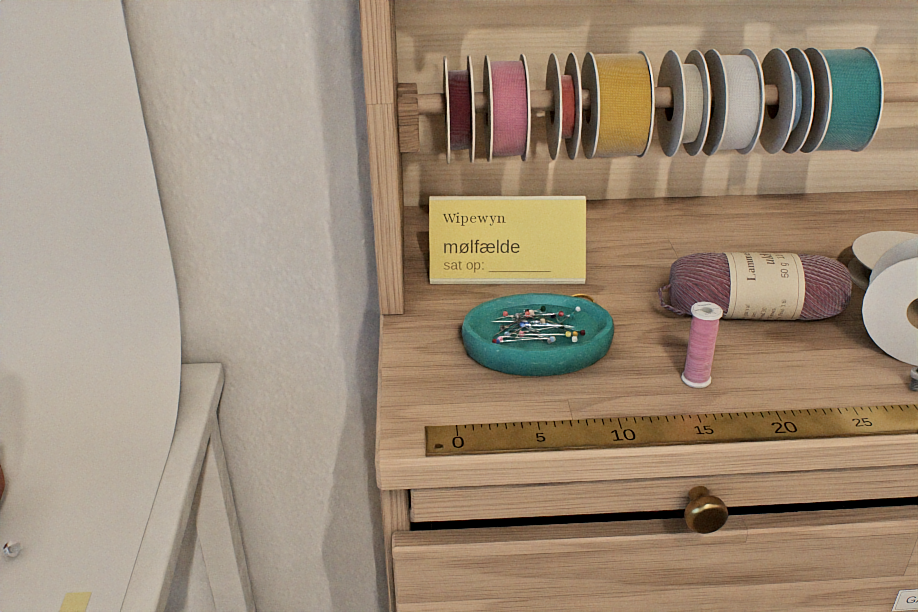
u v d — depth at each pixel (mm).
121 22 724
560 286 714
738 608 641
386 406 593
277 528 1069
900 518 606
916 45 775
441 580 611
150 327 861
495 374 620
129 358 859
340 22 762
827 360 627
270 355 938
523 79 686
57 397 846
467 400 597
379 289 671
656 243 770
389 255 656
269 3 751
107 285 850
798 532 602
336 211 855
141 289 853
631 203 834
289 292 900
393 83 617
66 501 757
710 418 573
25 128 767
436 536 602
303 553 1093
